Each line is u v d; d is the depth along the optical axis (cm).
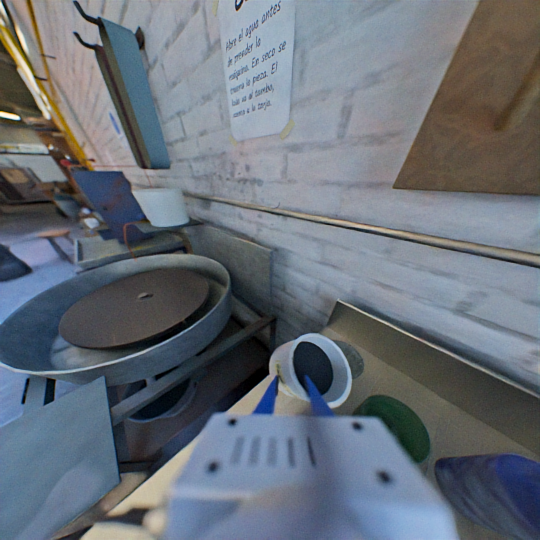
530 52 13.8
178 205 71.9
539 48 13.5
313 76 29.9
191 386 81.3
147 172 123.3
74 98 174.1
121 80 62.2
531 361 28.4
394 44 22.3
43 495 23.9
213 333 63.7
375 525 6.6
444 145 19.2
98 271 82.5
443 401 35.5
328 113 31.0
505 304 26.9
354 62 25.6
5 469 26.0
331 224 36.8
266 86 35.9
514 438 29.8
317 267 51.5
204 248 93.8
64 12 89.3
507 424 29.5
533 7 13.0
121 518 8.1
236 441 10.0
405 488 7.3
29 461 26.7
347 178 34.0
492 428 31.8
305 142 36.6
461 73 16.4
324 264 49.6
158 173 108.5
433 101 18.3
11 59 490.8
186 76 51.7
